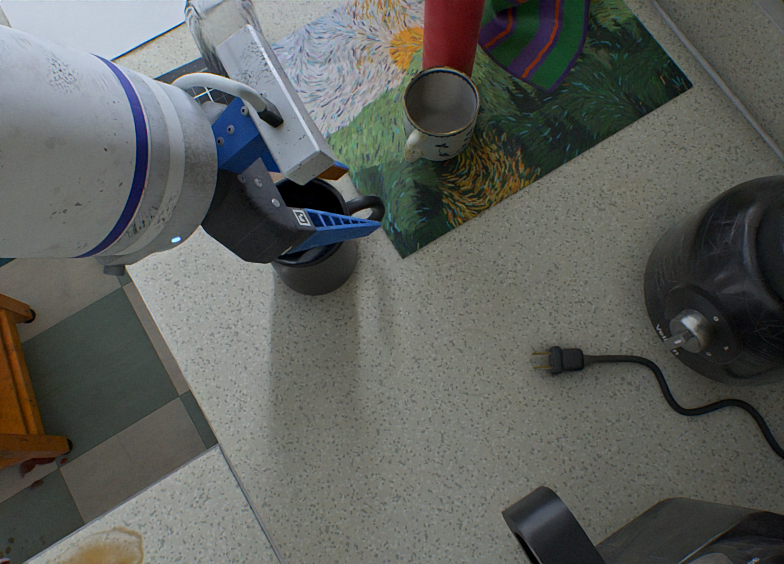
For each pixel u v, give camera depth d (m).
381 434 0.602
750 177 0.659
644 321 0.624
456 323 0.626
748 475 0.587
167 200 0.324
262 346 0.624
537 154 0.667
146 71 0.701
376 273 0.640
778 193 0.496
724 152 0.666
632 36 0.700
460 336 0.623
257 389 0.614
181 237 0.355
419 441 0.600
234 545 0.580
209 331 0.629
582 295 0.631
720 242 0.507
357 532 0.581
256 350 0.623
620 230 0.647
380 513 0.584
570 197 0.657
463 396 0.609
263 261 0.426
